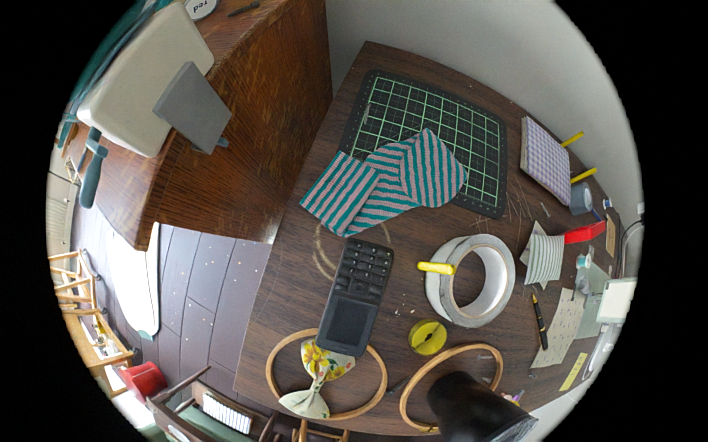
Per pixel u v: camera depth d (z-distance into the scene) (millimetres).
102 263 991
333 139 287
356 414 218
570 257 256
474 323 203
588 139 235
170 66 86
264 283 260
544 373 217
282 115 322
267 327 251
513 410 95
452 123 289
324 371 223
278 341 248
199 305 973
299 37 249
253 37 146
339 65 443
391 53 314
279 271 262
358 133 285
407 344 246
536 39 151
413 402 229
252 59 189
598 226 165
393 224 270
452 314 206
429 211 272
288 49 243
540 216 269
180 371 891
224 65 135
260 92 238
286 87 293
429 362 238
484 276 258
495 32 200
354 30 326
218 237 1029
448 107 293
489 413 111
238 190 281
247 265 1008
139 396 484
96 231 1035
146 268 985
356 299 236
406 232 268
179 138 127
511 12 136
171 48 76
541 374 217
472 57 283
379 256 250
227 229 283
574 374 193
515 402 177
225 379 901
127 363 684
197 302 975
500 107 299
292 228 270
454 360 240
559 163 264
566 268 253
